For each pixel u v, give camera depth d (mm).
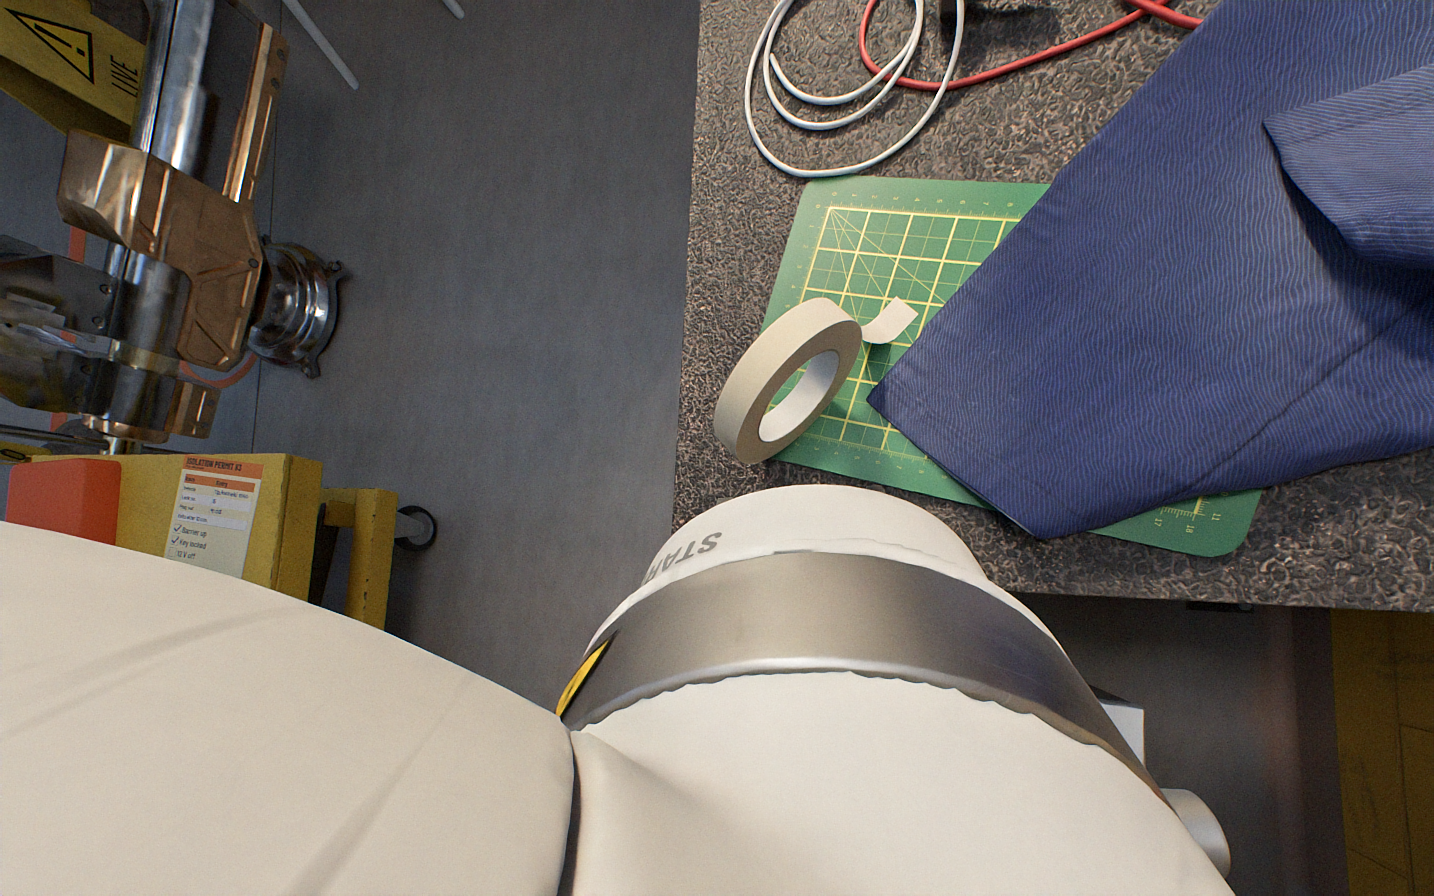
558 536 1428
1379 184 252
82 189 1324
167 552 1155
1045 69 319
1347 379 263
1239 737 998
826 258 343
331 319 1671
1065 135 313
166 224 1379
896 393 320
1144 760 360
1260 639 1001
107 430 1467
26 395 1314
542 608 1423
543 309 1500
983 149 325
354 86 1741
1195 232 284
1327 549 266
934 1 340
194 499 1148
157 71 1352
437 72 1665
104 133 1824
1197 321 278
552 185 1522
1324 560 266
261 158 1493
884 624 52
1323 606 265
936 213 326
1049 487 281
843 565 61
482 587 1482
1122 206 296
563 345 1473
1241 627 1009
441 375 1581
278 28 1860
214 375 1831
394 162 1688
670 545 113
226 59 1401
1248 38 288
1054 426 289
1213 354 275
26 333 1293
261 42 1435
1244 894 982
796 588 57
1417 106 266
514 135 1571
